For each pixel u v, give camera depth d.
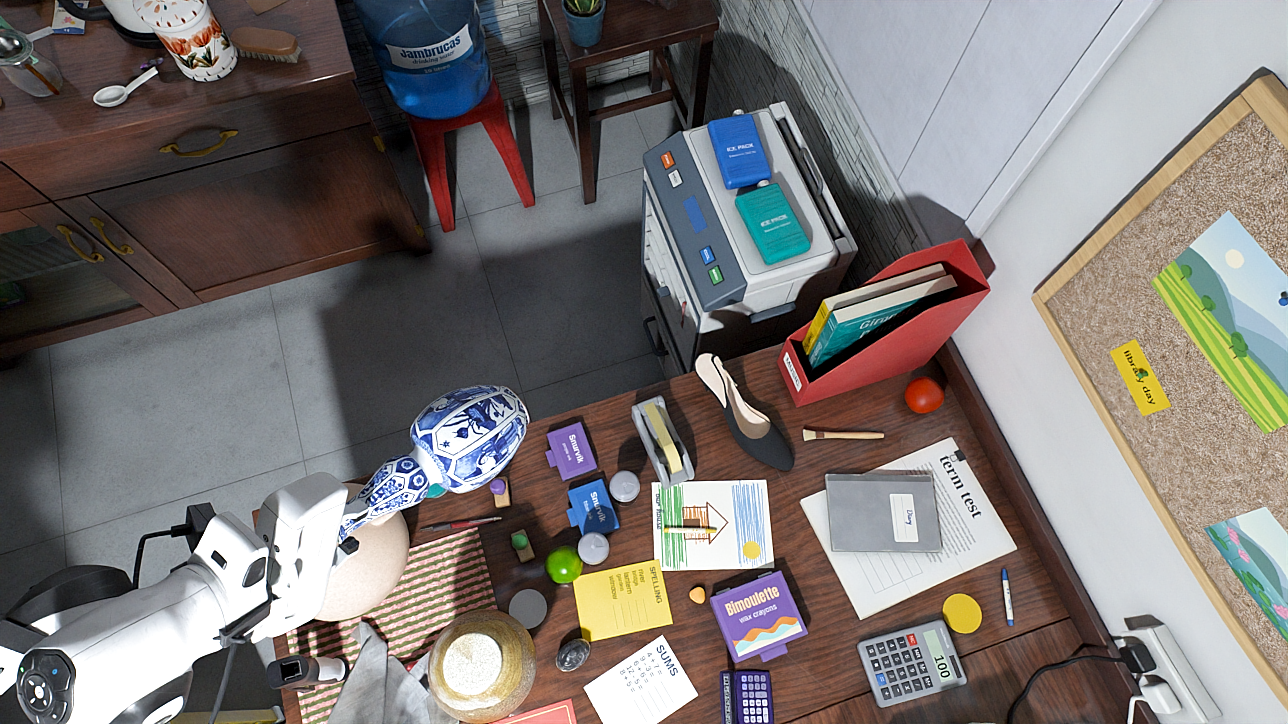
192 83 1.698
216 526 0.804
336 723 1.285
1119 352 1.071
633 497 1.368
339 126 1.861
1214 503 0.999
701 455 1.464
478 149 2.605
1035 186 1.149
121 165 1.764
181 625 0.763
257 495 2.192
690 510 1.426
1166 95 0.903
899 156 1.456
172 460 2.226
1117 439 1.119
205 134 1.759
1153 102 0.921
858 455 1.466
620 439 1.474
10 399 2.288
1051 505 1.349
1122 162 0.987
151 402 2.287
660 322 2.076
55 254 2.042
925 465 1.458
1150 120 0.931
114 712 0.757
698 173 1.605
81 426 2.260
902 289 1.308
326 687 1.317
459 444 0.992
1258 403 0.897
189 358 2.336
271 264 2.244
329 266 2.326
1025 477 1.398
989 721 1.307
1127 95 0.951
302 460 2.228
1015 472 1.395
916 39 1.301
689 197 1.604
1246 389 0.905
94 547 2.141
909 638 1.334
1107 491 1.200
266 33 1.691
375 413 2.278
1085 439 1.212
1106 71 0.967
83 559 2.130
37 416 2.270
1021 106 1.112
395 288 2.422
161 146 1.751
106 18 1.691
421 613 1.359
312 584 0.924
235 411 2.278
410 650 1.337
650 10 2.013
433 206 2.527
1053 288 1.152
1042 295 1.179
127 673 0.725
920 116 1.355
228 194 1.952
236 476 2.211
